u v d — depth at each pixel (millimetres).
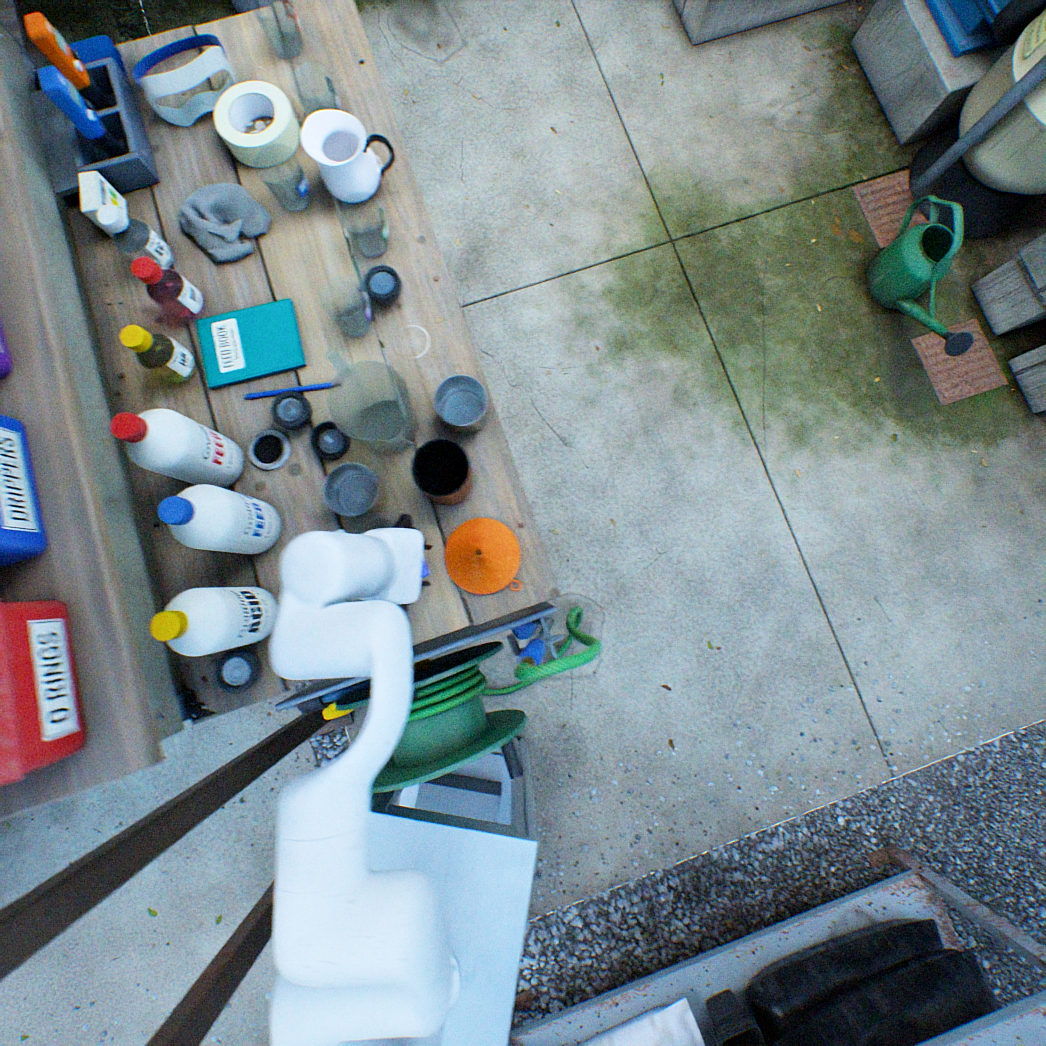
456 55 2064
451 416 964
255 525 832
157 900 1618
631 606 1769
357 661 563
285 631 580
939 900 1526
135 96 1040
